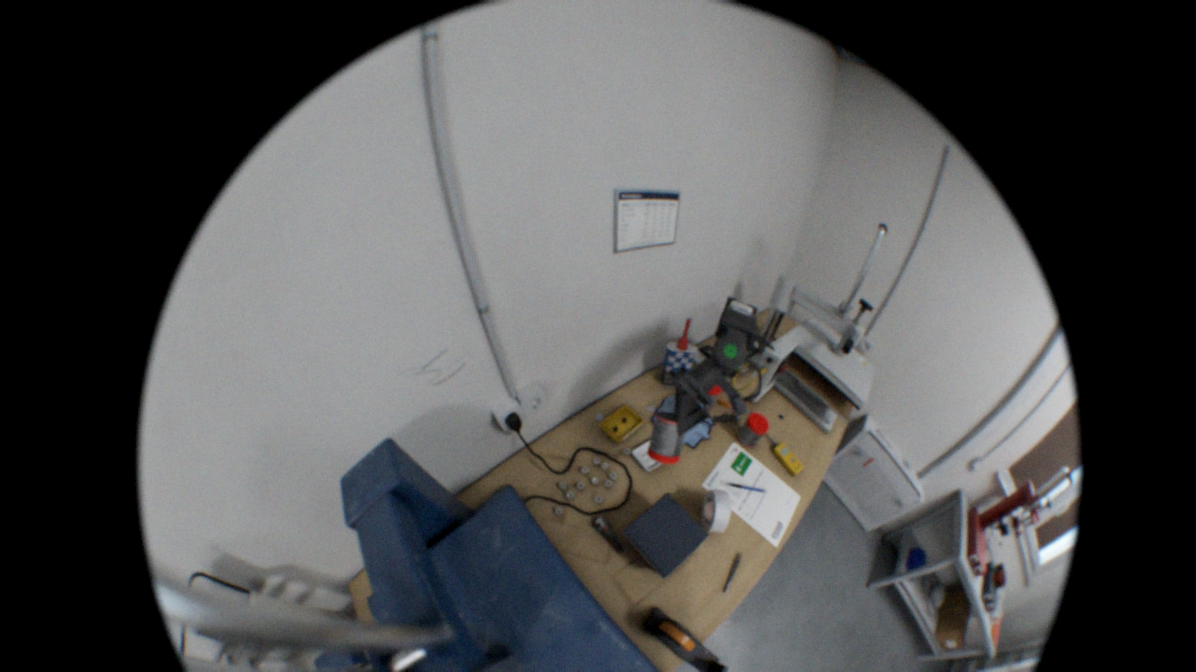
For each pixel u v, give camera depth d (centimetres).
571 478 75.6
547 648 33.5
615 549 65.9
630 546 66.3
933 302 47.3
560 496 72.9
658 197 42.9
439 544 40.7
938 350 57.7
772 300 82.2
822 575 129.3
